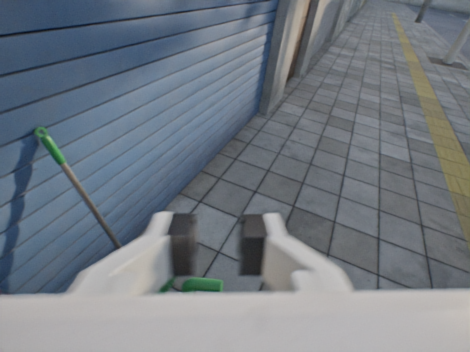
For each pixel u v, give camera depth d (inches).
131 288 2.38
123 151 44.77
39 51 27.22
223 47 64.68
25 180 30.65
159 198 62.11
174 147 60.32
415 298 2.11
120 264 2.66
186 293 21.98
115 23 34.46
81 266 45.17
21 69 26.42
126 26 36.16
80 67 32.04
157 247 3.10
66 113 32.52
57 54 29.04
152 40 41.98
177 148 61.61
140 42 40.05
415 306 2.01
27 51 26.23
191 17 48.72
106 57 34.98
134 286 2.42
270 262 3.38
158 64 45.03
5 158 27.86
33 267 35.99
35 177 31.69
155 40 42.39
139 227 58.40
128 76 39.72
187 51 51.56
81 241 42.93
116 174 45.22
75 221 40.25
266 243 3.39
